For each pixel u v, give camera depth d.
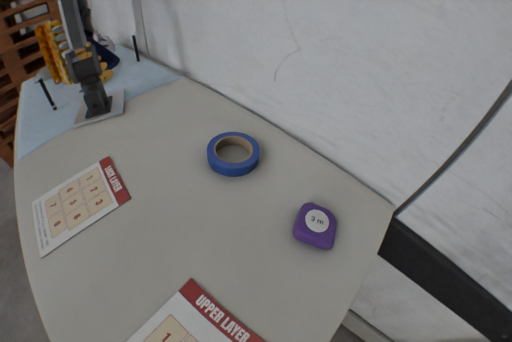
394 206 0.414
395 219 0.415
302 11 0.324
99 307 0.216
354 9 0.264
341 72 0.348
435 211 0.340
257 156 0.411
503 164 0.204
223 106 0.564
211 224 0.331
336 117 0.411
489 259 0.271
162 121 0.497
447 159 0.289
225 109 0.555
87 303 0.215
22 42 0.906
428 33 0.209
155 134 0.462
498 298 0.268
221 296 0.258
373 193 0.409
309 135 0.489
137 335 0.203
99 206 0.319
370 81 0.319
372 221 0.362
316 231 0.307
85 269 0.246
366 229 0.350
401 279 0.501
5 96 1.156
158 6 0.593
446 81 0.226
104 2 0.906
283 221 0.349
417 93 0.270
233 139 0.450
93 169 0.371
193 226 0.325
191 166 0.409
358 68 0.321
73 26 0.339
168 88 0.614
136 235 0.300
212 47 0.542
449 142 0.266
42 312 0.184
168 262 0.280
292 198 0.382
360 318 0.786
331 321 0.243
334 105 0.398
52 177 0.344
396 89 0.293
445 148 0.276
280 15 0.357
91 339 0.184
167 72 0.698
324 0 0.285
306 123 0.476
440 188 0.313
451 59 0.204
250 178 0.404
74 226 0.285
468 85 0.203
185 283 0.262
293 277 0.286
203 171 0.403
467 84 0.204
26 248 0.237
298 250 0.316
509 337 0.231
